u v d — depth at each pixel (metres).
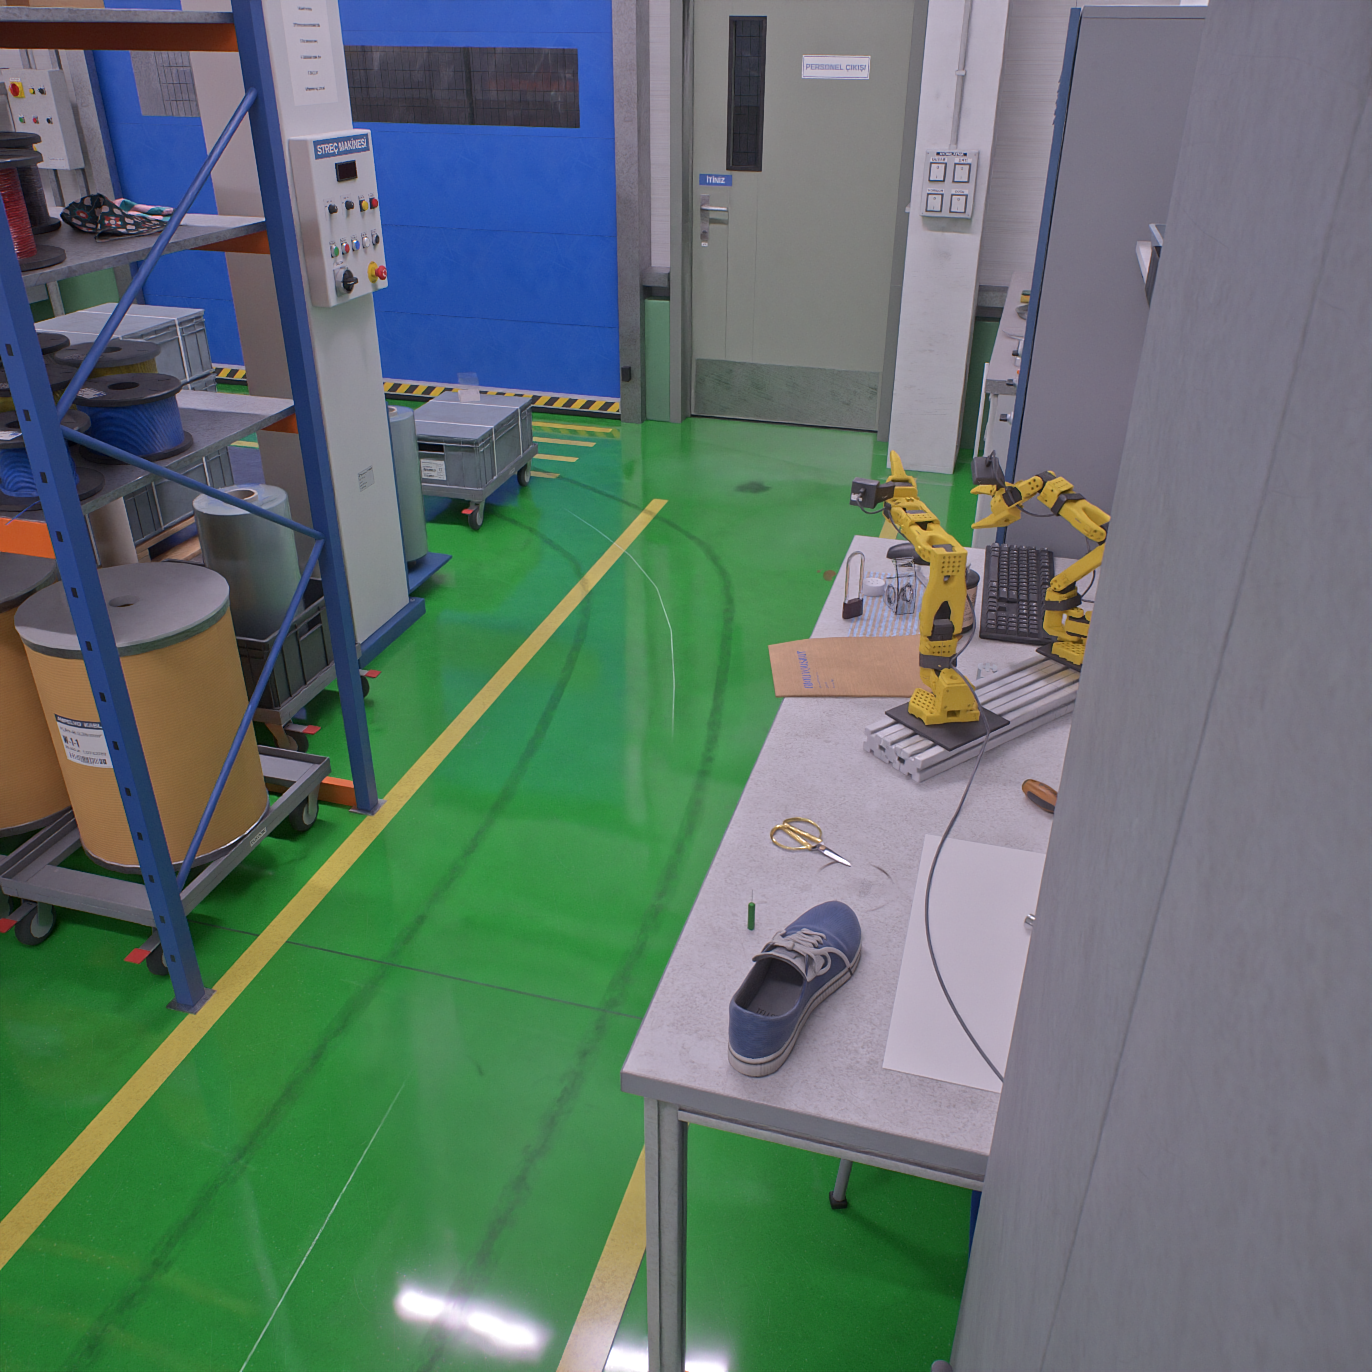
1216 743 0.349
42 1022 2.371
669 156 5.548
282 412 2.484
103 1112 2.175
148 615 2.394
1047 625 2.031
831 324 5.722
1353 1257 0.187
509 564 4.416
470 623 3.975
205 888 2.512
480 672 3.673
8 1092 2.215
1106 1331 0.389
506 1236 1.958
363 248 3.304
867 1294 1.872
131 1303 1.850
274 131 2.267
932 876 1.554
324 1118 2.167
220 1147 2.109
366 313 3.478
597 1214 1.995
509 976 2.495
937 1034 1.309
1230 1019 0.286
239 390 6.504
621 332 5.808
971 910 1.495
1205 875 0.338
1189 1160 0.307
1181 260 0.608
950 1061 1.275
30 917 2.524
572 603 4.119
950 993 1.365
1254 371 0.372
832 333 5.740
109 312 4.116
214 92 2.992
